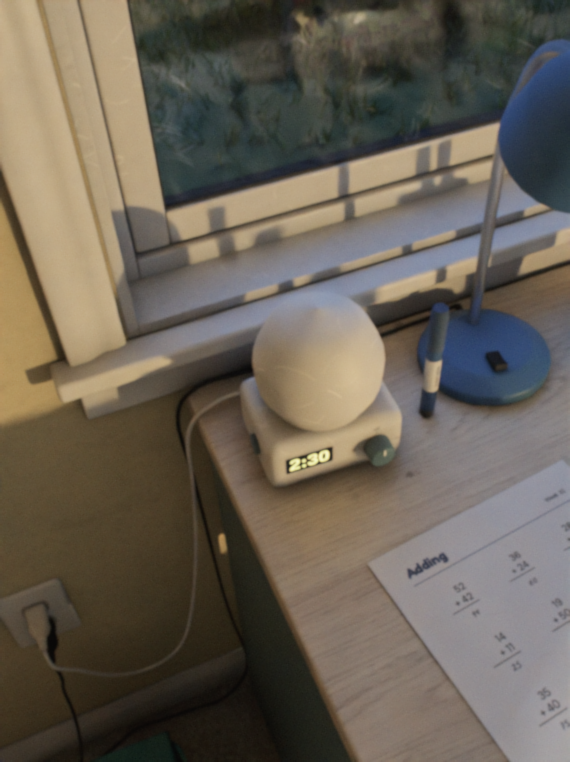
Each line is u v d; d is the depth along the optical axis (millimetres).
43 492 844
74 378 711
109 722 1249
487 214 714
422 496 690
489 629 599
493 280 887
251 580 852
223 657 1272
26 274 656
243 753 1243
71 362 718
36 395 749
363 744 545
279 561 650
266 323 642
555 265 914
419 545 653
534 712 554
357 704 565
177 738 1264
